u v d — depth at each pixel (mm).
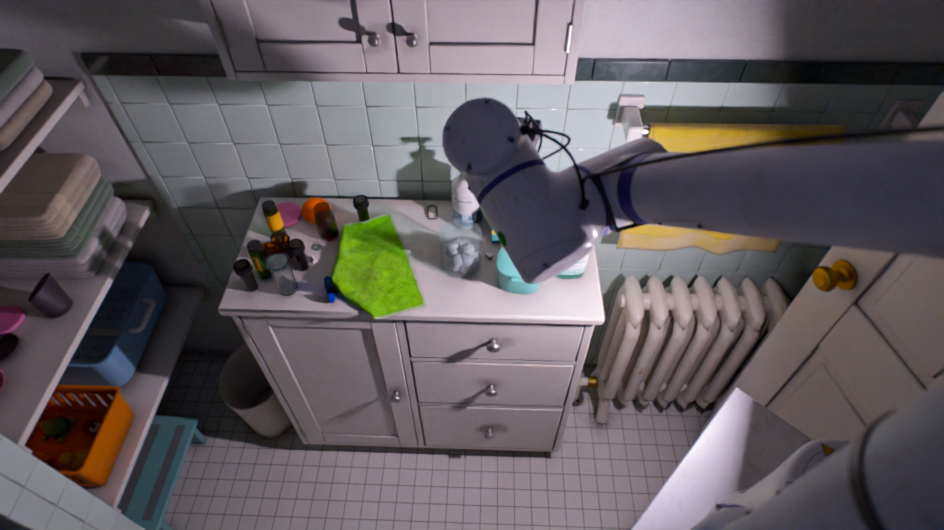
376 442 1802
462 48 985
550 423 1652
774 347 1445
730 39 1137
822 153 479
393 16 947
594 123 1294
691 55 1166
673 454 1883
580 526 1745
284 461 1880
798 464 709
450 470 1857
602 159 738
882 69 1165
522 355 1372
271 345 1379
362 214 1366
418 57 1001
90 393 1470
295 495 1811
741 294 1577
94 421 1509
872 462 347
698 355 1615
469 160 707
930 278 998
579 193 701
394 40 986
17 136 1128
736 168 547
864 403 1190
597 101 1250
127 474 1445
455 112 722
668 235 1430
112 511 1339
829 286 1154
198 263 1739
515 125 700
